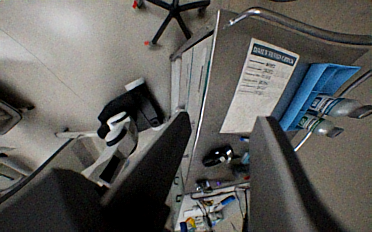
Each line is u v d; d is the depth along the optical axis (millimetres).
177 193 894
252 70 174
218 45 147
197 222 914
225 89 190
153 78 982
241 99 205
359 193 204
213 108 210
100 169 374
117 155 514
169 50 869
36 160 1347
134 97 853
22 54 672
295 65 179
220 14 125
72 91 919
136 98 860
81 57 784
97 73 878
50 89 865
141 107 933
